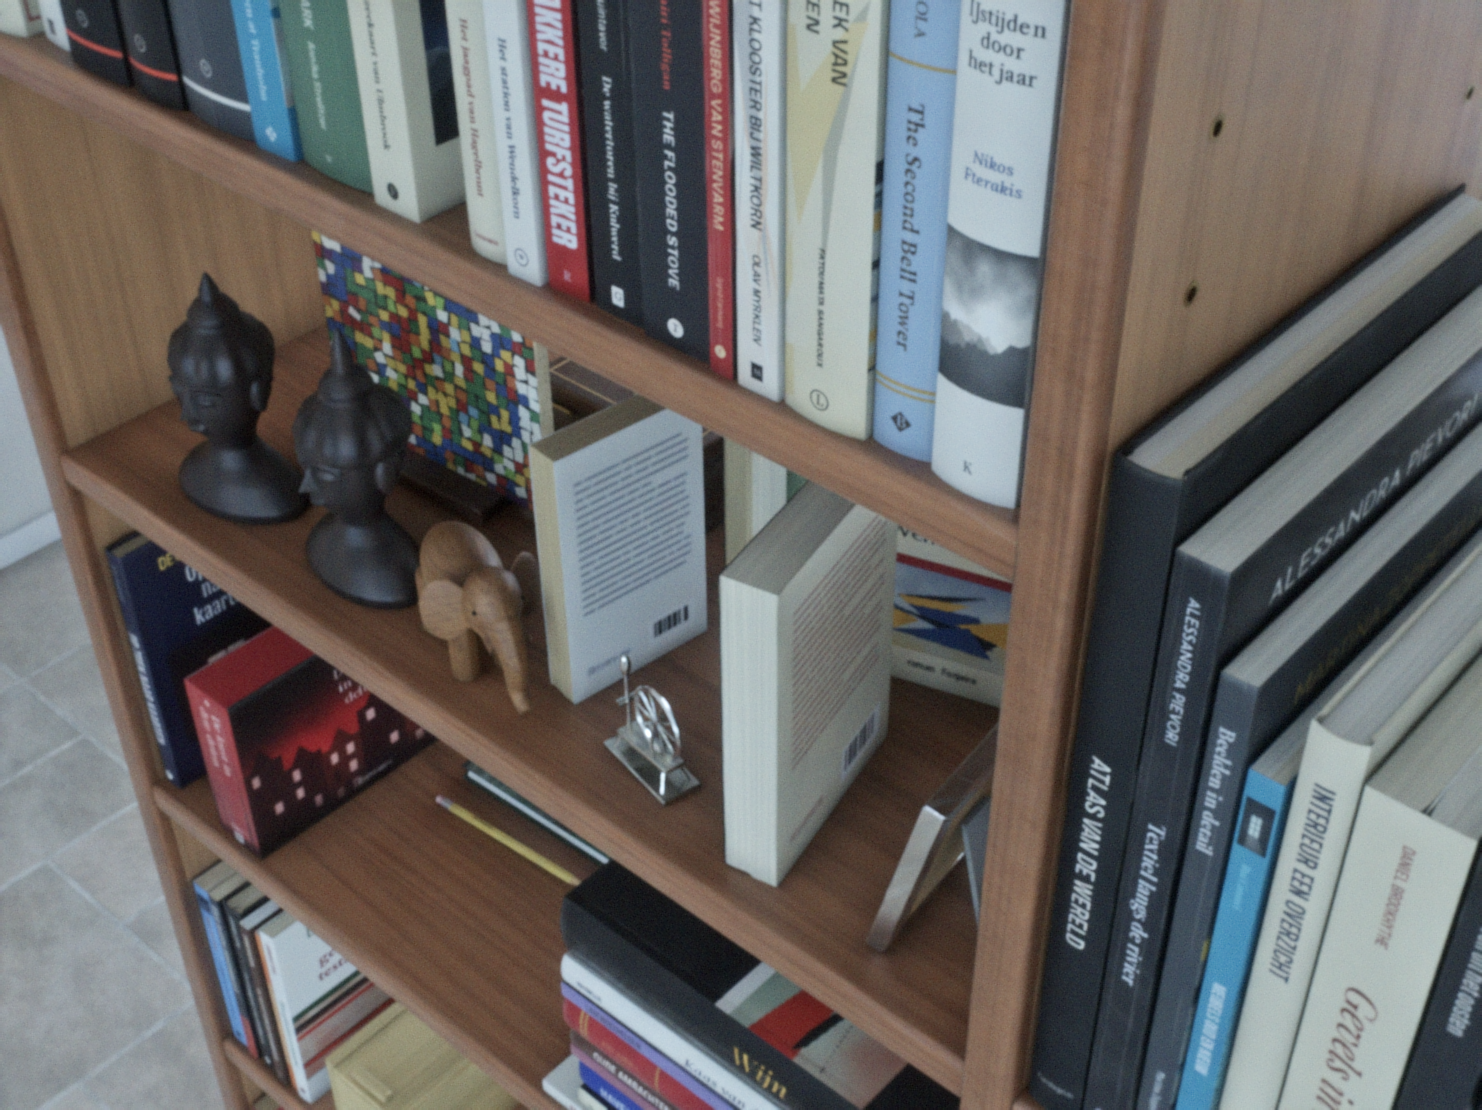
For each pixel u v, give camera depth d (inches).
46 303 50.51
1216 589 26.70
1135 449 27.16
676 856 40.73
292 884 57.30
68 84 42.17
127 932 92.12
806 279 29.38
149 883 94.55
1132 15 22.76
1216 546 26.93
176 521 50.30
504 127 32.82
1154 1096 33.29
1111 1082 33.81
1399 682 27.68
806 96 27.57
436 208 36.47
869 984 37.96
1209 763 28.51
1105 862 31.13
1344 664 29.97
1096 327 25.40
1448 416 31.15
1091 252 24.85
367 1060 63.23
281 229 55.43
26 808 98.71
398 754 60.91
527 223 33.70
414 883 57.29
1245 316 28.74
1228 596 26.72
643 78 29.95
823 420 30.64
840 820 41.52
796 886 40.03
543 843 58.53
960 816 36.72
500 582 42.67
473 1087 63.53
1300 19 25.94
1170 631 27.68
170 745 59.32
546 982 54.28
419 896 56.88
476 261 35.11
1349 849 27.41
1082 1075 34.44
